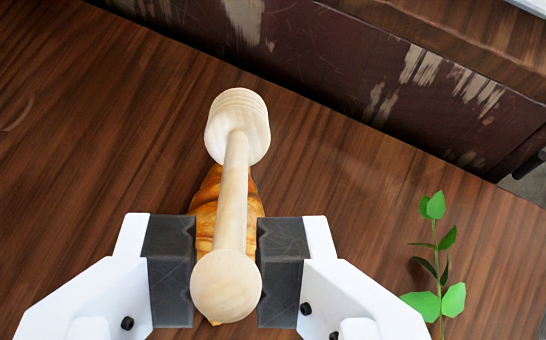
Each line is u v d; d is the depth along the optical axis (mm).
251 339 390
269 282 101
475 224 431
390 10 351
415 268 416
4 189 419
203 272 86
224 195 118
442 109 425
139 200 423
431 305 390
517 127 397
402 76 411
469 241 426
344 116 460
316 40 421
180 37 517
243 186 124
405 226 428
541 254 425
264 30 441
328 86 475
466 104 403
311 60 450
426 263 403
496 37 342
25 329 75
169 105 454
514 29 346
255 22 437
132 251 97
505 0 345
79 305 81
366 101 468
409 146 453
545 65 337
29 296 390
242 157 141
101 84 458
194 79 464
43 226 411
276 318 105
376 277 412
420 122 457
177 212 421
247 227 382
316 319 99
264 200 429
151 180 429
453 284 413
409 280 412
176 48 474
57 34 473
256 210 390
